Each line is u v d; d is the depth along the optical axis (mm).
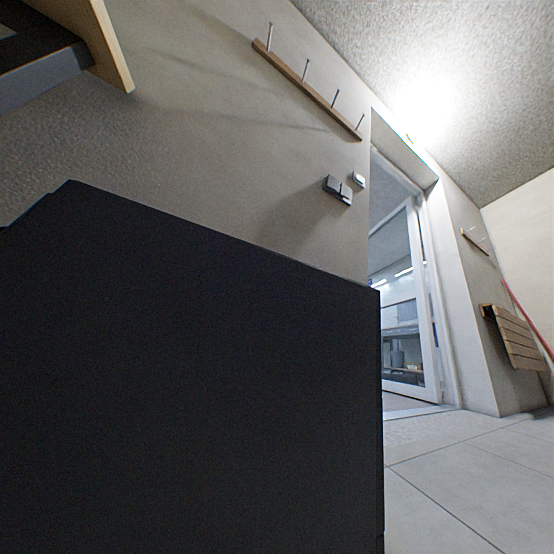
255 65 759
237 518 161
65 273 150
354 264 716
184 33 602
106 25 345
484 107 1567
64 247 154
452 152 1913
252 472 176
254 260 243
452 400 1197
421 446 571
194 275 200
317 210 694
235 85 658
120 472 135
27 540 110
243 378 195
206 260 211
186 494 149
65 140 355
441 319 1397
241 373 196
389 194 2662
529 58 1306
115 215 178
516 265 2014
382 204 2840
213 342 191
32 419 122
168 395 161
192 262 203
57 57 325
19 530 109
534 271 1869
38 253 145
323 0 1154
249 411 189
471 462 497
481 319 1295
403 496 349
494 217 2360
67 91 380
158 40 539
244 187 546
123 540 127
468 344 1227
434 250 1685
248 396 193
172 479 147
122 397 146
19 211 296
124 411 145
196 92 556
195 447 160
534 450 608
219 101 595
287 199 627
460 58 1329
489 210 2442
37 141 333
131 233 181
